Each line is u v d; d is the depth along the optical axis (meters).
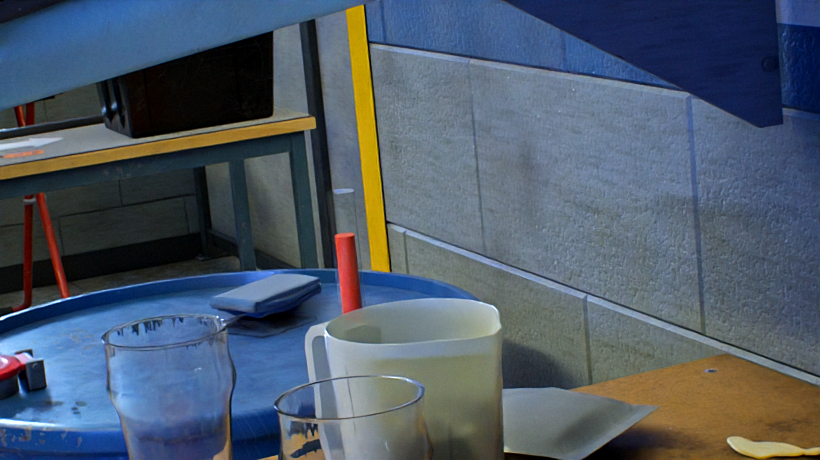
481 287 2.120
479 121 2.051
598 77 1.804
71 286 6.291
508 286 2.056
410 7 2.167
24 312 2.057
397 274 2.066
